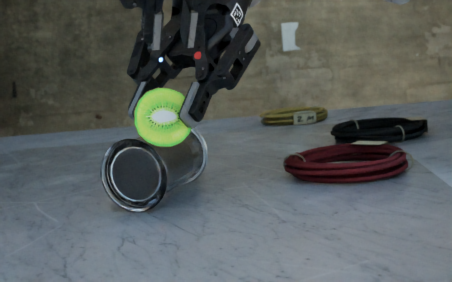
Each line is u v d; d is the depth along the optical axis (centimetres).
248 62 55.8
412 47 178.1
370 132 87.1
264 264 42.9
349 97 182.0
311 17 179.3
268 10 180.4
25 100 189.8
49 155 107.7
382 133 86.6
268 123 120.8
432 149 80.3
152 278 42.2
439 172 66.6
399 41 178.0
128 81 186.7
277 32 181.1
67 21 185.1
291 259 43.4
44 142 128.5
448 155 75.4
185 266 44.0
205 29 57.0
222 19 57.5
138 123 54.3
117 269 44.7
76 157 102.3
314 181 66.2
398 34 177.8
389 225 49.2
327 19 178.9
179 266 44.1
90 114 189.2
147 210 61.5
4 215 65.2
